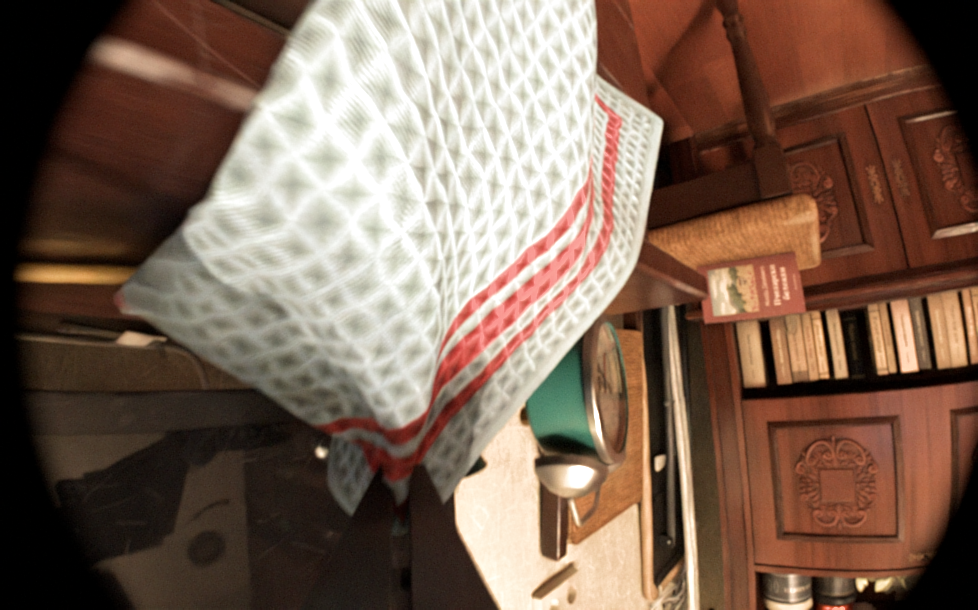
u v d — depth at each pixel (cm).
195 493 21.5
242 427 24.1
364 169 8.0
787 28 79.3
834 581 101.6
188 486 21.3
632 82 32.2
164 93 6.2
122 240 12.0
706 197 68.4
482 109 10.6
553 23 12.2
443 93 9.2
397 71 7.8
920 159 85.3
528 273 13.9
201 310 10.3
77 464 17.2
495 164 11.1
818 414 101.4
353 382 12.1
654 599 113.6
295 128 7.0
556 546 78.4
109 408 19.0
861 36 78.8
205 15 6.3
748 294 76.2
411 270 9.5
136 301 11.7
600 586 97.0
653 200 73.8
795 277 72.9
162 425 20.9
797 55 87.3
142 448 19.8
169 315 10.9
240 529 22.9
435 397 14.5
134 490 19.1
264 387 12.3
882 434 91.9
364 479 16.2
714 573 144.6
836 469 97.0
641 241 20.2
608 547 102.5
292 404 12.8
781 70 92.8
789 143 104.7
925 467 84.7
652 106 107.4
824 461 99.0
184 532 20.6
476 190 10.8
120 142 7.2
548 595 77.8
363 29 7.2
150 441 20.2
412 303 9.9
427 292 10.0
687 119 113.7
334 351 11.1
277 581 23.9
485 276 13.0
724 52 87.4
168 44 5.8
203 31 6.3
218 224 7.8
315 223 8.1
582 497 83.1
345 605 9.7
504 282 13.6
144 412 20.3
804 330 110.2
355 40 7.2
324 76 7.0
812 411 102.3
